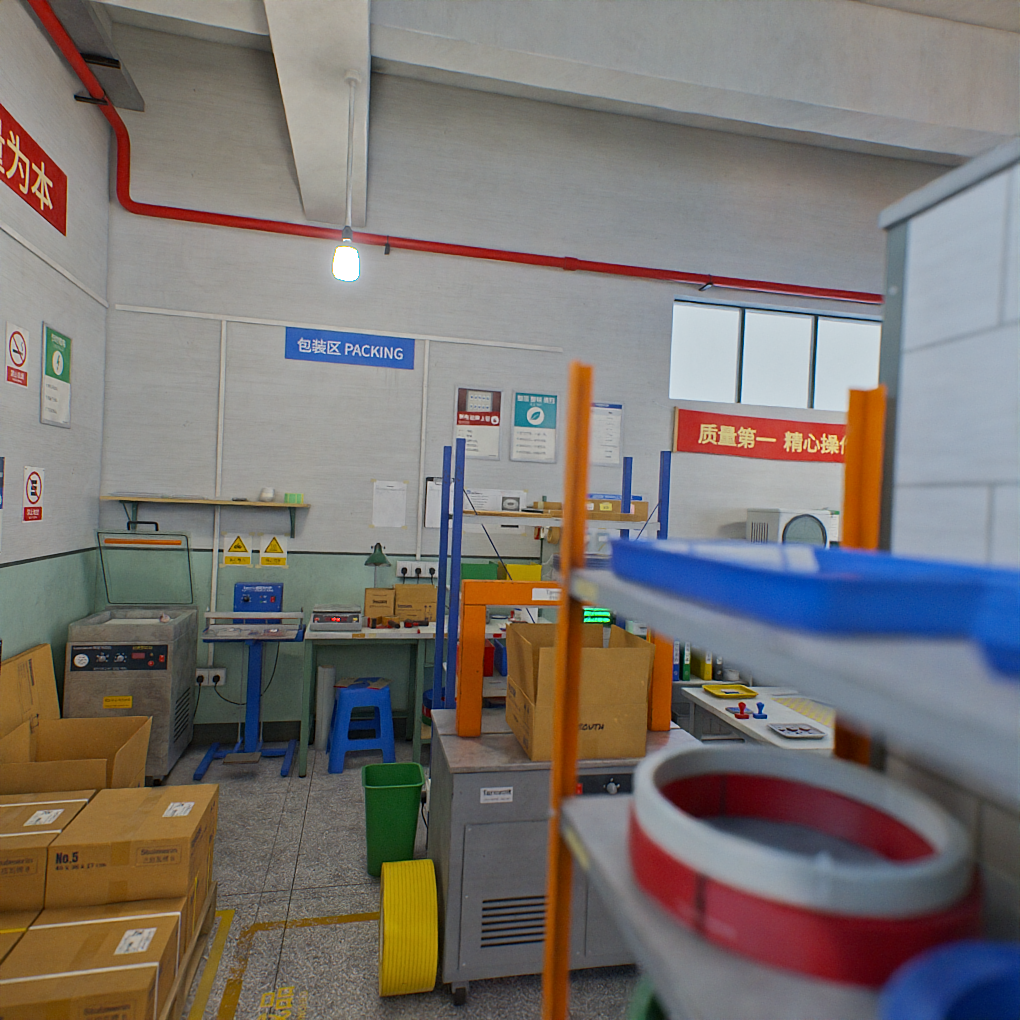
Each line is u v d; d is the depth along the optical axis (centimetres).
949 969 52.6
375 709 430.1
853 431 106.6
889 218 107.4
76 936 193.9
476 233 458.0
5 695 298.8
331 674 424.1
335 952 238.6
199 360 423.2
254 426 430.3
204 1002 214.2
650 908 71.6
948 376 96.7
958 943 63.3
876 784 86.0
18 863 204.5
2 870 203.6
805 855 84.4
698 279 478.0
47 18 306.2
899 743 36.9
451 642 269.1
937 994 49.9
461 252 443.6
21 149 307.8
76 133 365.2
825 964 61.7
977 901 66.1
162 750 360.6
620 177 478.6
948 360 96.9
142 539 385.1
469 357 458.1
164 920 201.6
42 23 327.1
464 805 211.1
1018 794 30.5
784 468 508.3
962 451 94.0
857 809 87.6
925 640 51.6
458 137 454.7
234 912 259.0
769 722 258.5
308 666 381.8
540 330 468.1
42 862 206.0
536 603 240.4
